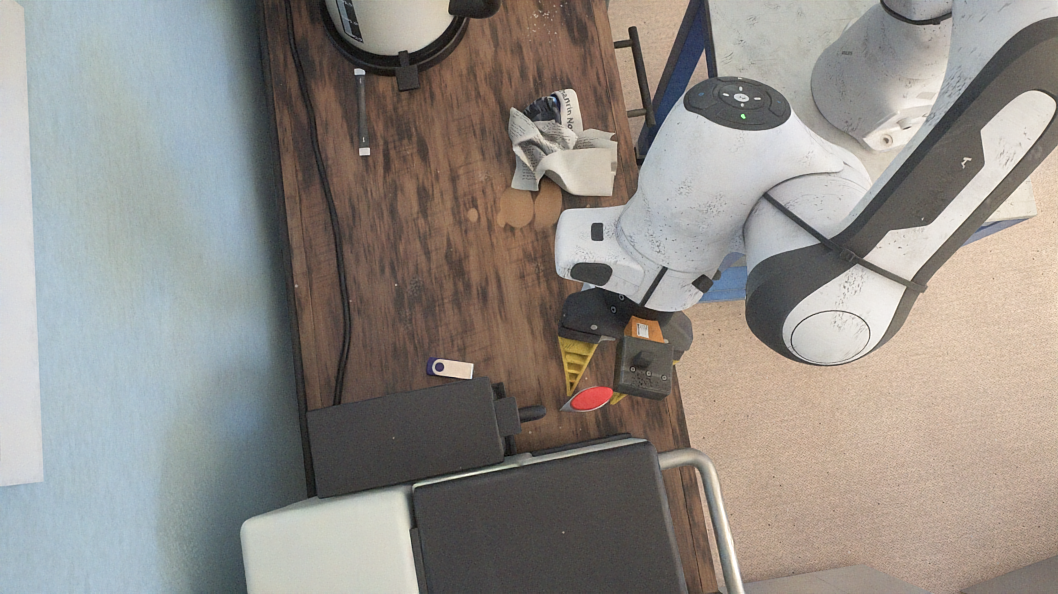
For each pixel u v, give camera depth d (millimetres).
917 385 1731
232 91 920
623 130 938
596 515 575
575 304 695
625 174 929
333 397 886
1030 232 1790
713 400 1730
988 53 423
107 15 629
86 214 549
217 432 719
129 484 550
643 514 574
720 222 567
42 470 443
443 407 643
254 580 569
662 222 582
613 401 790
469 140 938
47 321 484
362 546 572
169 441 621
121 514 534
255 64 1036
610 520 574
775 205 550
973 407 1722
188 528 630
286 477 896
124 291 586
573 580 567
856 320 499
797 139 543
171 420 630
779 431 1717
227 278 807
